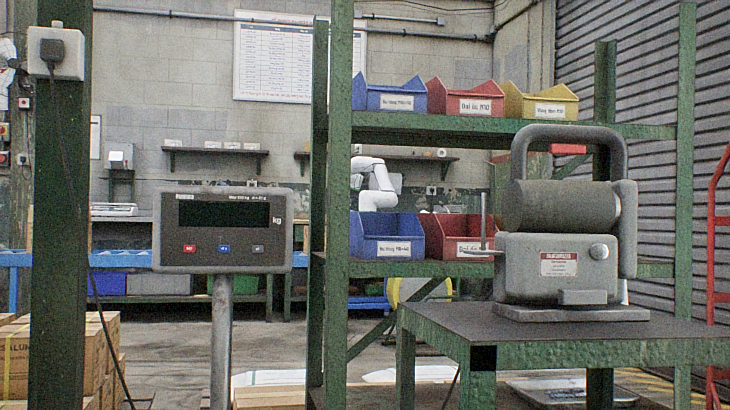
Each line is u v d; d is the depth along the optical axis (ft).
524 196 3.216
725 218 8.050
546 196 3.240
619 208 3.354
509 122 4.535
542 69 17.173
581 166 15.331
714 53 11.232
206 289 19.053
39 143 4.009
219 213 3.936
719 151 11.058
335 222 4.271
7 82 16.014
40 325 4.004
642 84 13.135
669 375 12.148
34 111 16.993
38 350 4.001
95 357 6.533
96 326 6.947
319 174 5.362
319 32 5.370
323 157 5.370
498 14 20.741
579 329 3.014
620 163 3.424
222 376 4.014
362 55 20.187
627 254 3.346
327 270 4.306
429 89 4.930
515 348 2.726
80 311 4.122
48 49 3.805
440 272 4.427
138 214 18.836
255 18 19.542
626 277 3.354
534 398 4.833
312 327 5.342
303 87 19.814
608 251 3.249
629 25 13.695
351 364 12.761
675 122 12.170
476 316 3.339
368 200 16.808
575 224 3.295
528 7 17.105
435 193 20.529
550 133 3.343
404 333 3.840
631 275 3.351
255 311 19.411
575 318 3.211
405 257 4.482
